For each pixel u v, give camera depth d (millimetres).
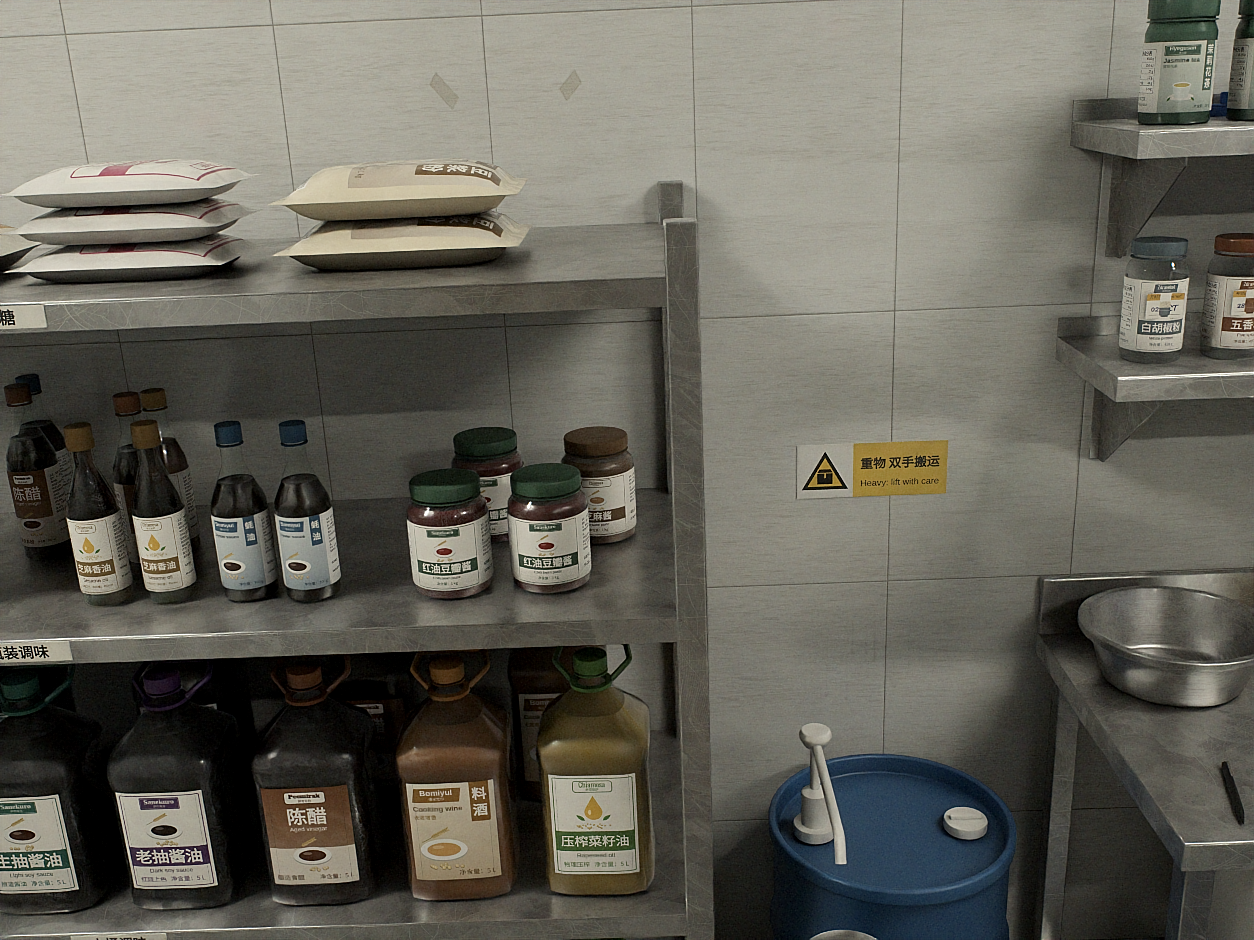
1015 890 2265
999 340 1939
